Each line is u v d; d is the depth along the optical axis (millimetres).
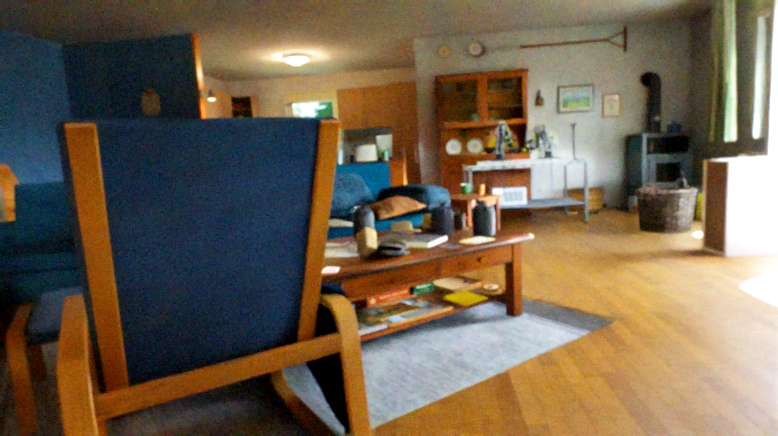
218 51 6849
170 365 1173
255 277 1176
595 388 1769
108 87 6022
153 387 1036
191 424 1674
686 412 1573
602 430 1504
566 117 6788
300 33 6167
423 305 2467
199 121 933
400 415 1660
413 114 8521
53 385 2049
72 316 1281
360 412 1293
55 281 3007
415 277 2159
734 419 1515
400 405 1722
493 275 3482
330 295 1363
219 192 1019
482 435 1518
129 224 952
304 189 1125
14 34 5319
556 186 6936
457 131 6932
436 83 6894
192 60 5870
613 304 2690
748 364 1878
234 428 1633
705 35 6140
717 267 3328
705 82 6195
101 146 858
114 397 997
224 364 1121
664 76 6585
